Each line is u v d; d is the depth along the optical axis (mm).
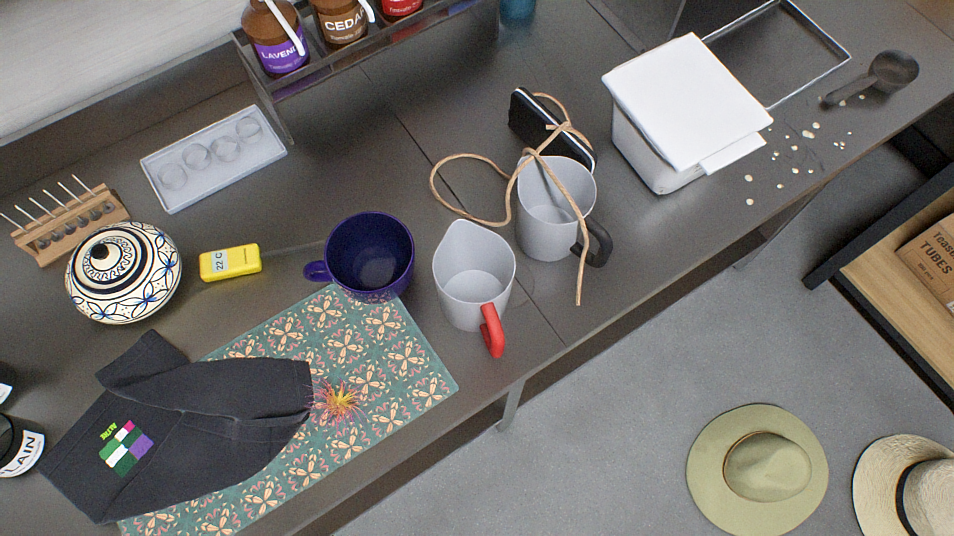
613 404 1750
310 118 1033
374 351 878
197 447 818
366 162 1000
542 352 880
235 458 805
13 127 910
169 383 840
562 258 931
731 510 1621
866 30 1111
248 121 1015
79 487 803
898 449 1673
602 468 1683
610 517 1635
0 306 903
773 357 1804
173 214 962
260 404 842
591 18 1119
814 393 1764
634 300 911
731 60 1078
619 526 1627
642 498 1654
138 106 981
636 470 1681
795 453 1552
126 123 993
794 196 979
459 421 855
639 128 887
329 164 998
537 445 1706
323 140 1016
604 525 1628
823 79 1068
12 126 908
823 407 1749
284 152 993
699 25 1114
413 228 955
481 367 871
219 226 955
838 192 2017
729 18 1120
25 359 873
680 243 947
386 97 1050
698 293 1880
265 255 920
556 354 879
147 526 789
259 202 971
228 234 949
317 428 837
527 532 1621
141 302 844
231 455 808
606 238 815
